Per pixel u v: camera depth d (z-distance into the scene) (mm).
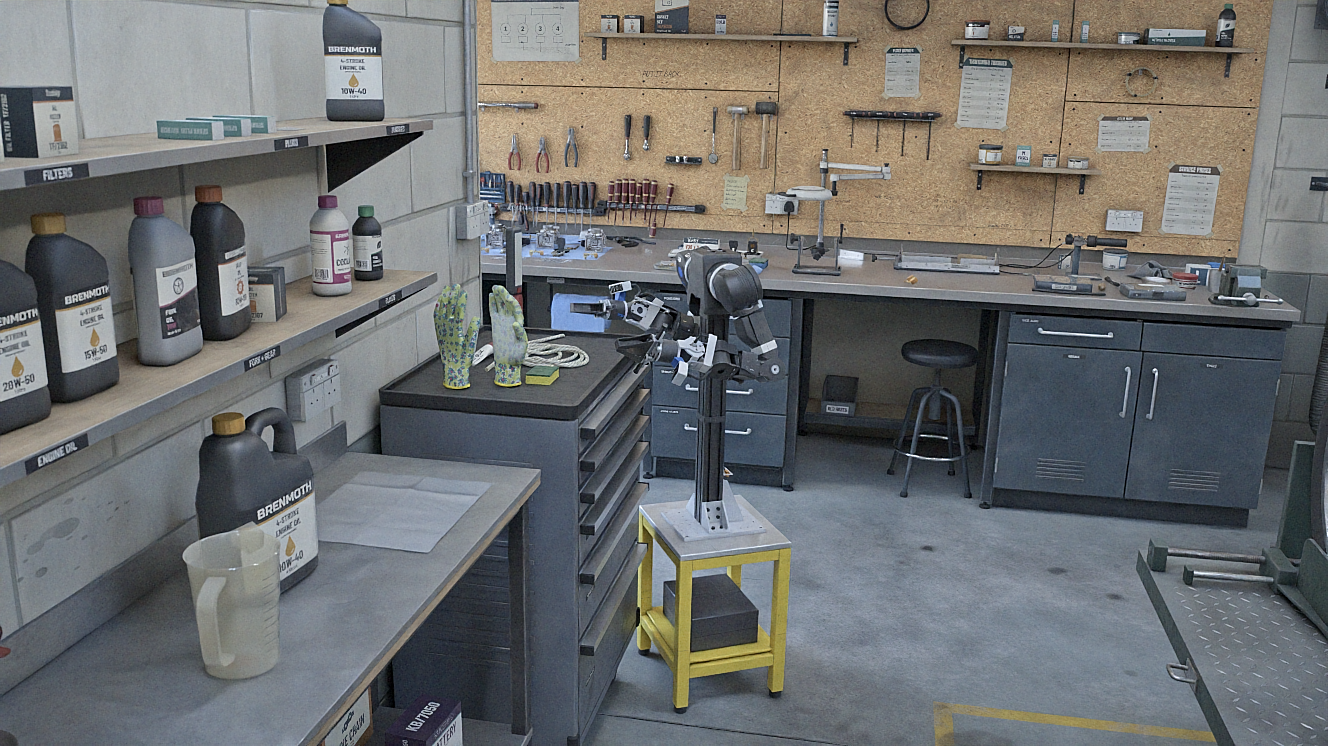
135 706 1442
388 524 2030
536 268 4618
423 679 2658
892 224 5124
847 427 5442
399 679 2671
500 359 2573
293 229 2140
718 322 2981
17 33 1417
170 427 1802
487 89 5331
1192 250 4898
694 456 4728
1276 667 2151
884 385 5355
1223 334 4192
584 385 2607
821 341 5361
